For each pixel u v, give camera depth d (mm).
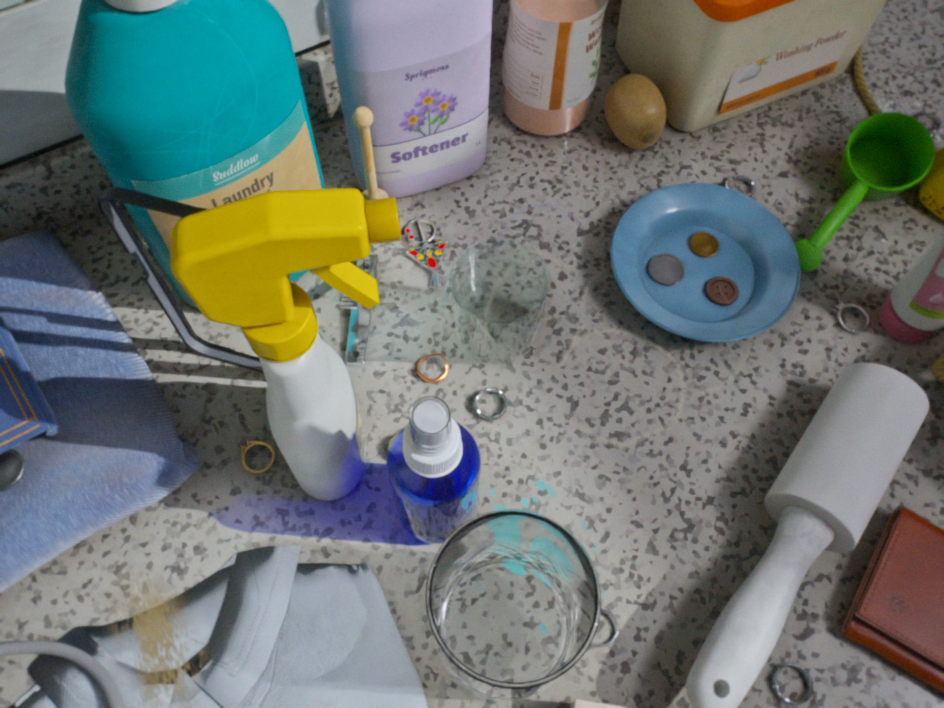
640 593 476
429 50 488
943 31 681
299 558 483
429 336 550
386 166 564
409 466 407
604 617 470
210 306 336
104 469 473
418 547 487
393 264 575
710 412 527
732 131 632
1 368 486
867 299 565
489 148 622
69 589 475
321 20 569
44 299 531
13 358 491
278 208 308
